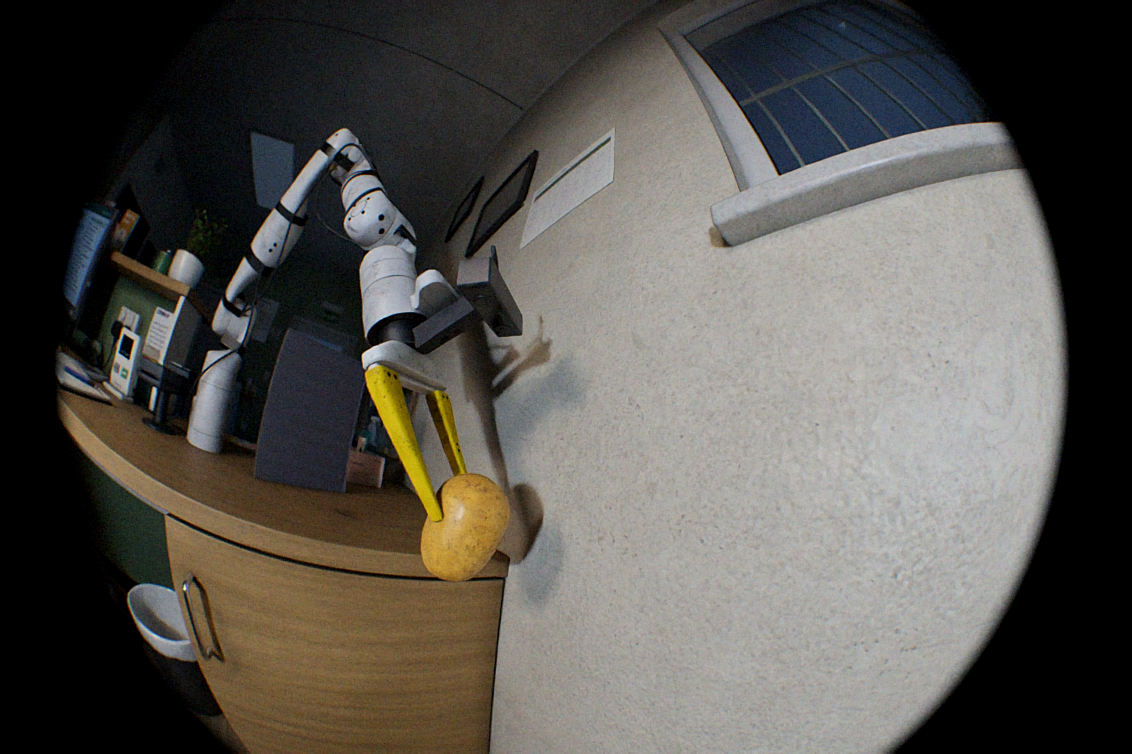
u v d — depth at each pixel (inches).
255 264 15.37
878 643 2.74
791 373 8.05
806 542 6.09
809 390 7.45
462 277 9.64
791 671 4.32
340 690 7.22
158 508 8.91
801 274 8.34
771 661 4.99
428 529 8.87
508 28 38.64
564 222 22.67
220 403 14.76
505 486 18.29
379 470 29.36
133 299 10.07
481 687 12.19
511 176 38.31
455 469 12.00
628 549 10.63
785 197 7.81
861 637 3.31
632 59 24.80
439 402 12.79
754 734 3.53
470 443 23.83
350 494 21.35
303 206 16.31
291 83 37.69
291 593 8.07
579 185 22.69
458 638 12.58
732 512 8.23
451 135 68.43
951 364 3.71
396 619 10.96
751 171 13.31
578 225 20.83
